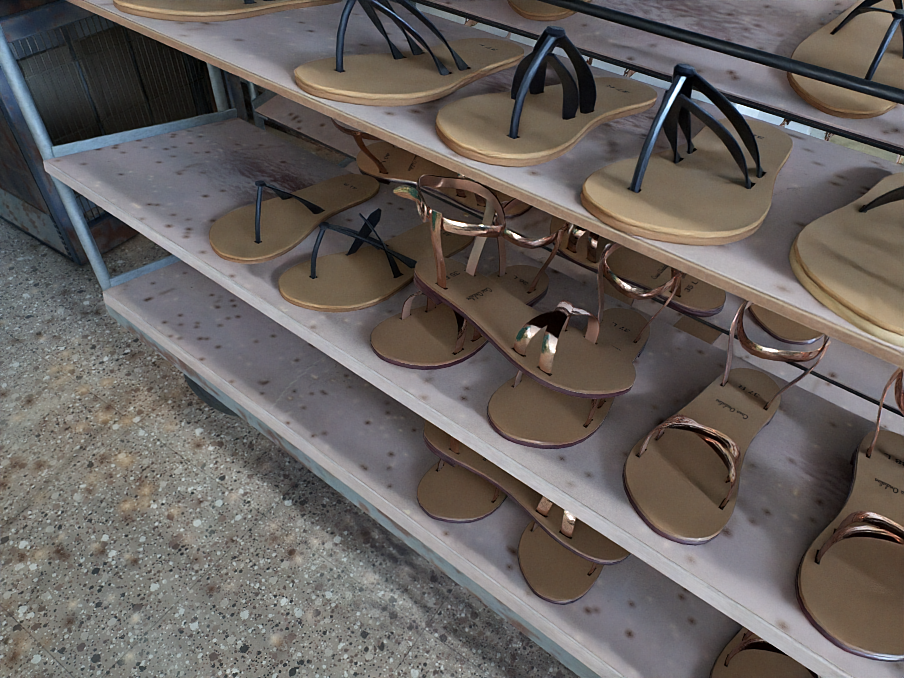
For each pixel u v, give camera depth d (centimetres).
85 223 90.8
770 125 50.5
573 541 65.8
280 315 64.0
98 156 84.9
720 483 52.8
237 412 90.0
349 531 99.4
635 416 59.1
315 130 99.3
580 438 54.8
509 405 56.7
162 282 100.5
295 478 105.6
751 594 45.8
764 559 48.4
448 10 71.6
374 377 59.0
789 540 50.1
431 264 63.0
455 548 70.2
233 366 87.9
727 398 60.7
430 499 73.8
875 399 65.4
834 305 30.3
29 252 143.5
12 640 86.9
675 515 49.5
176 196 79.4
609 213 34.0
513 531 72.8
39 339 125.3
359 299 66.2
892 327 28.5
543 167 39.5
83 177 79.9
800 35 62.4
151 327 92.0
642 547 47.9
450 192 87.0
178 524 99.3
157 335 91.7
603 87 52.5
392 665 86.2
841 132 54.4
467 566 69.3
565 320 52.6
